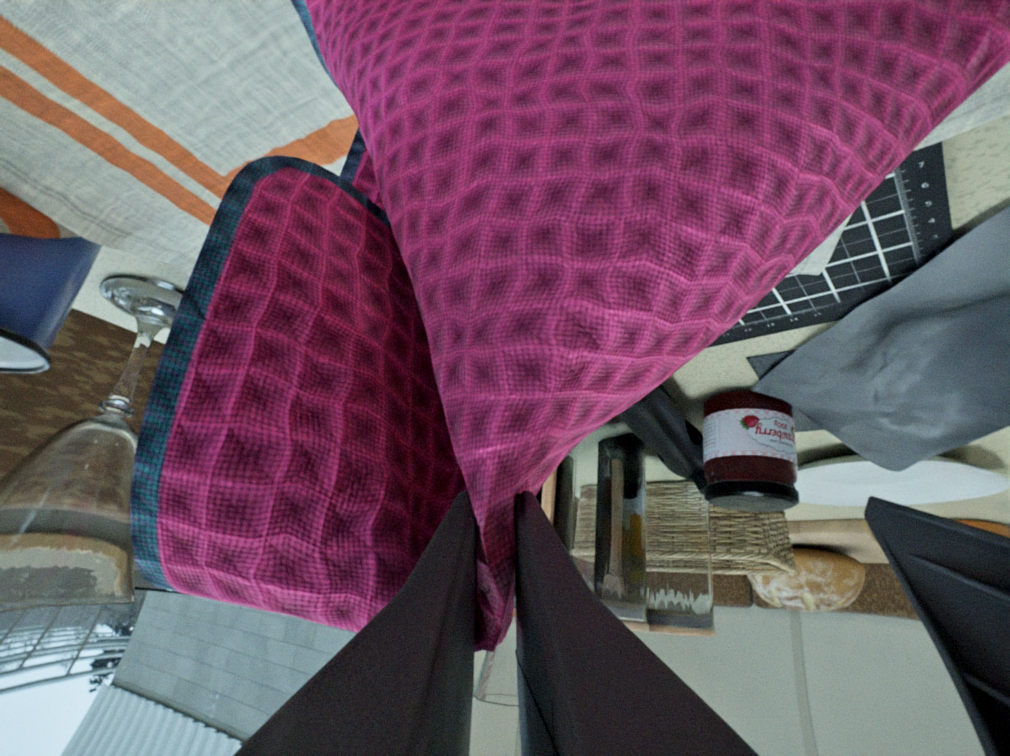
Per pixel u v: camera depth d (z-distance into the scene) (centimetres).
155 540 7.6
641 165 8.7
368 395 9.3
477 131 9.7
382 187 11.5
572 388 8.1
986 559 25.2
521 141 9.2
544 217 8.5
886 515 29.1
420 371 11.1
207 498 7.5
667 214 8.5
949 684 141.9
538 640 5.6
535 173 8.9
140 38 18.8
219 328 8.3
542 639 5.4
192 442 7.6
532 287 8.1
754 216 9.0
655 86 9.3
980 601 25.1
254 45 18.5
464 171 9.5
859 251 25.2
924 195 21.7
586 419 8.9
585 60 9.7
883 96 10.1
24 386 78.9
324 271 10.0
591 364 8.2
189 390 7.8
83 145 23.9
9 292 25.4
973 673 24.7
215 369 8.0
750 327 32.6
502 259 8.5
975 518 71.6
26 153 24.8
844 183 10.3
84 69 20.4
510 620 8.2
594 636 5.4
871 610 148.2
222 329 8.3
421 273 9.7
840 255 25.7
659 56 9.6
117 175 25.5
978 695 24.1
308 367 8.8
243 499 7.7
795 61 9.6
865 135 10.0
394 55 11.7
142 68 19.9
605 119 9.0
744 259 9.2
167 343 7.8
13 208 25.5
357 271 10.7
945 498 57.4
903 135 10.8
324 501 8.1
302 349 8.8
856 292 28.2
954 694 141.2
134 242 29.2
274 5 17.2
